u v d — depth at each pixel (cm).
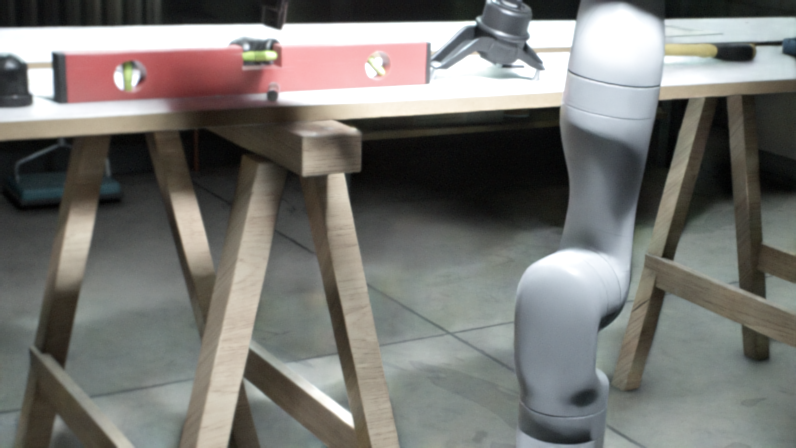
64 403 180.9
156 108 133.9
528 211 397.4
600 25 120.3
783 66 197.7
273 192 144.1
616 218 129.4
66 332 191.4
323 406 180.1
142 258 326.8
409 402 251.9
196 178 408.3
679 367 279.8
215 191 394.7
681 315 313.1
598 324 127.1
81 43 172.0
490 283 326.8
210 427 147.9
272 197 144.2
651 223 393.8
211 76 141.6
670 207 259.3
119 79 148.4
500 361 276.0
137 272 316.0
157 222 358.4
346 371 160.1
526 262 346.2
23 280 304.7
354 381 159.0
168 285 308.4
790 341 233.2
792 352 293.7
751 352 287.5
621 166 124.6
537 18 486.8
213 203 381.3
